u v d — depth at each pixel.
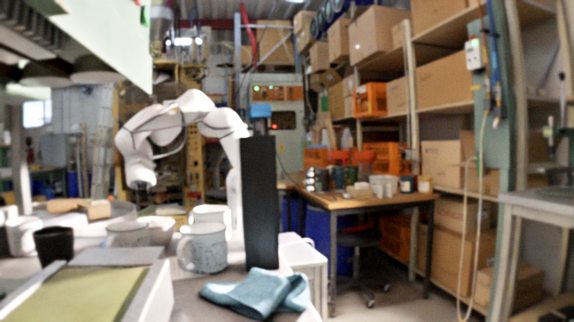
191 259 0.552
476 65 1.355
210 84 8.281
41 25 0.184
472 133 1.850
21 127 0.818
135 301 0.287
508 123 1.239
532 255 1.746
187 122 0.916
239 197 0.708
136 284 0.336
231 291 0.445
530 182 1.421
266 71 5.274
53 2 0.115
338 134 3.606
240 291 0.440
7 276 0.474
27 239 0.588
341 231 2.178
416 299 2.023
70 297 0.289
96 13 0.191
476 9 1.526
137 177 0.777
